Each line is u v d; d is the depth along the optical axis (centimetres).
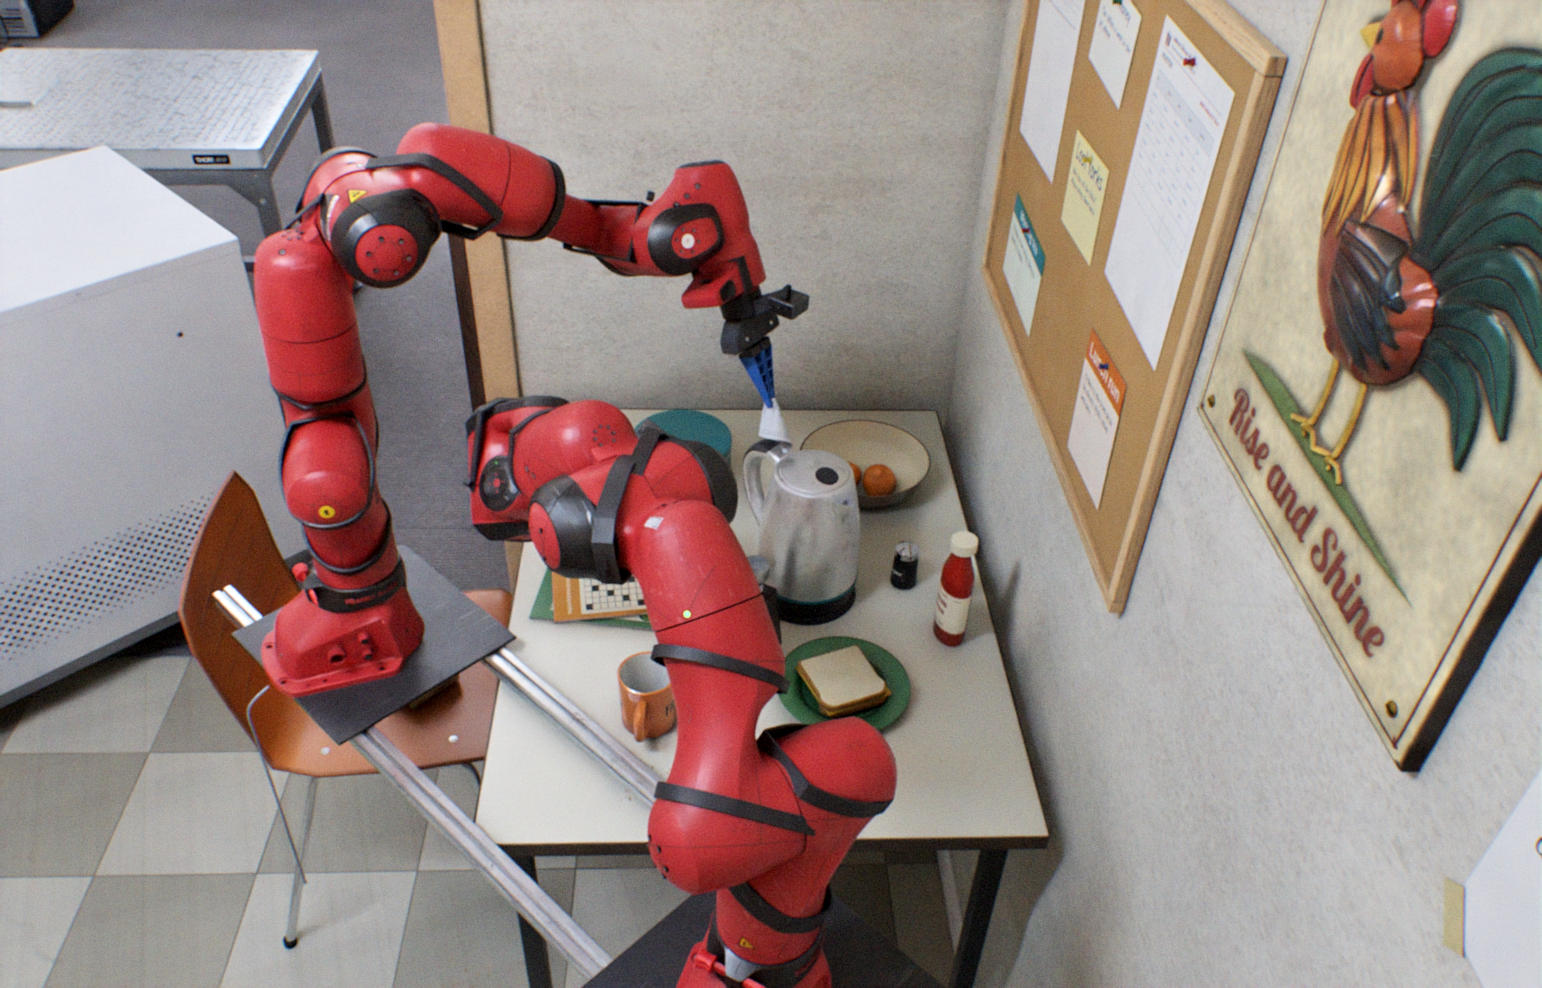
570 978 222.8
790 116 204.6
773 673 114.1
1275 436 100.8
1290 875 101.5
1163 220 126.3
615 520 116.5
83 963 221.8
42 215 247.9
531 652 183.7
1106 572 144.3
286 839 243.9
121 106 330.8
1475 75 74.1
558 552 118.6
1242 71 108.1
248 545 208.4
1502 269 71.5
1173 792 126.7
